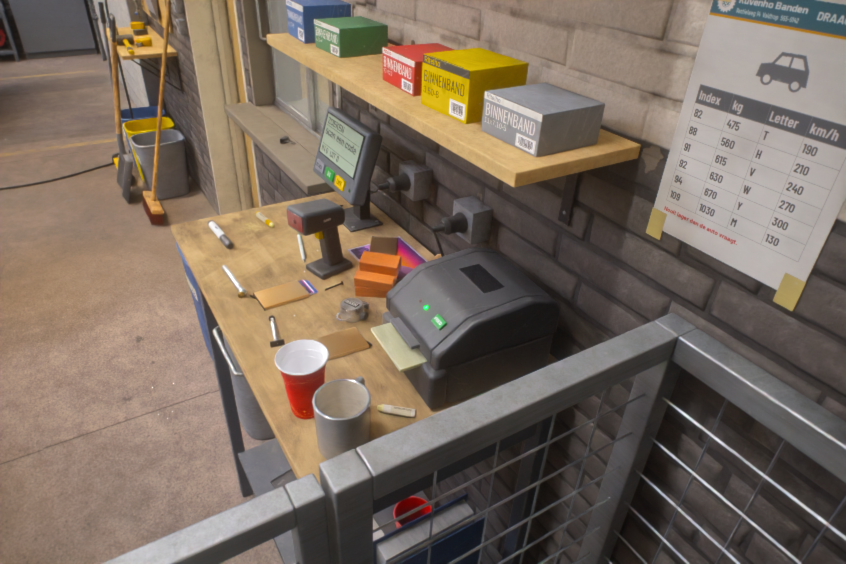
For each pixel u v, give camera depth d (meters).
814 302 0.649
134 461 2.072
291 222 1.170
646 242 0.832
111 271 3.096
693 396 0.830
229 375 1.679
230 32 3.075
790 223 0.646
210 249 1.336
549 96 0.772
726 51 0.658
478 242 1.147
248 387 2.003
